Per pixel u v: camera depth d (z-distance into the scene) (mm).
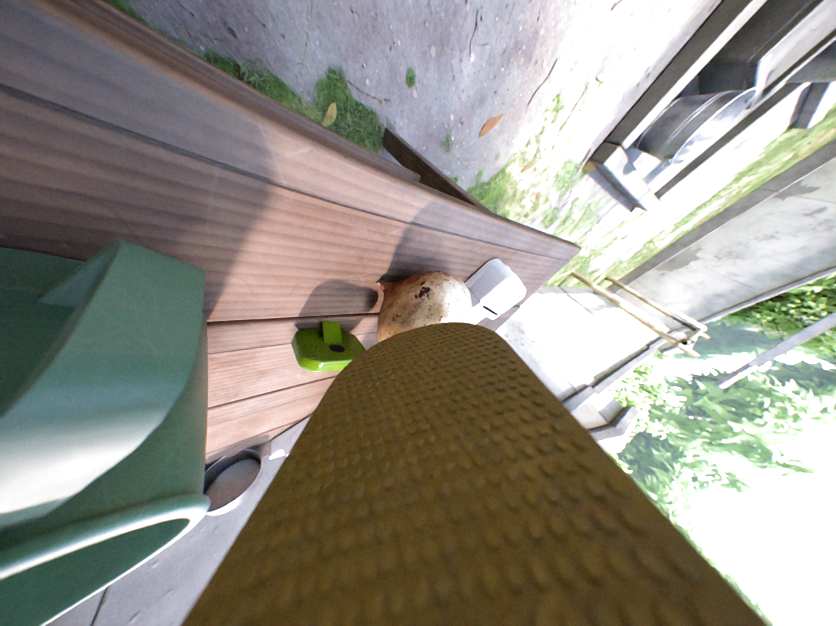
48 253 108
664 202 2121
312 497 59
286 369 244
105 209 103
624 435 1062
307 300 181
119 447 60
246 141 101
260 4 506
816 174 2690
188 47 509
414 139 773
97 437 56
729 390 9025
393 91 666
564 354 1456
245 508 448
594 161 1221
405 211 157
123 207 104
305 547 50
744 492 9837
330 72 593
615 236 2253
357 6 551
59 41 78
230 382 220
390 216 155
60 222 102
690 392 9002
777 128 1950
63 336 58
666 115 1144
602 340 1960
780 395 8388
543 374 1192
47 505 63
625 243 2532
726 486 10387
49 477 56
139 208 105
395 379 94
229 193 111
